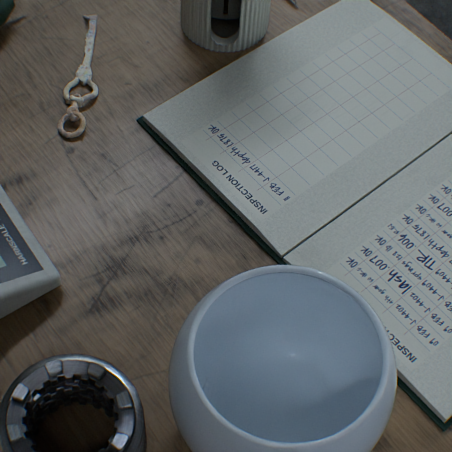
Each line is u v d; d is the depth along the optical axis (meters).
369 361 0.577
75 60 0.769
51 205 0.686
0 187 0.669
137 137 0.725
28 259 0.630
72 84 0.748
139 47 0.780
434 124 0.735
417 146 0.723
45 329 0.629
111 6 0.807
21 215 0.680
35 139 0.721
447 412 0.597
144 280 0.654
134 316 0.638
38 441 0.584
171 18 0.801
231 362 0.609
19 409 0.542
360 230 0.674
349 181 0.699
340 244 0.667
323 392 0.604
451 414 0.597
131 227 0.679
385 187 0.699
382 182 0.704
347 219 0.681
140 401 0.551
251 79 0.751
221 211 0.690
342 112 0.734
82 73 0.753
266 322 0.608
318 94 0.744
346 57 0.768
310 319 0.602
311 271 0.540
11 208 0.658
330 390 0.603
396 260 0.659
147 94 0.751
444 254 0.664
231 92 0.742
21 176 0.700
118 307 0.642
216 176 0.693
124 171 0.707
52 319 0.634
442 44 0.800
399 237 0.670
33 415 0.560
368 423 0.494
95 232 0.675
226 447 0.491
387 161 0.712
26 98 0.744
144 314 0.639
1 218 0.648
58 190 0.694
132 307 0.642
